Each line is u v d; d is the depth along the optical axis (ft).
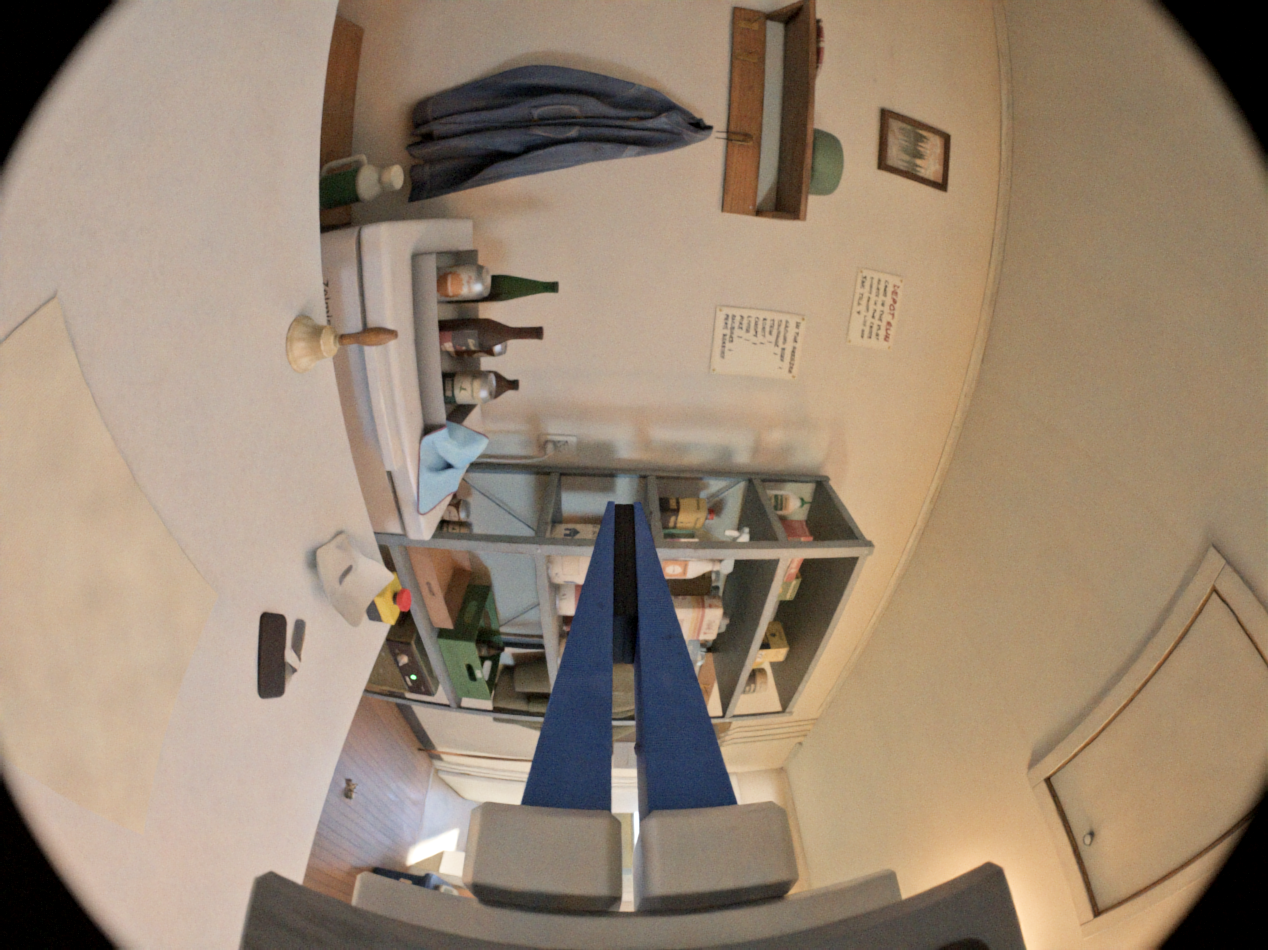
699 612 4.545
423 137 3.002
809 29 2.167
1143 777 1.270
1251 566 0.809
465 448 3.007
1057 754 2.324
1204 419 1.336
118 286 0.595
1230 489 1.084
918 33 2.399
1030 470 3.421
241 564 1.310
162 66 0.360
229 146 0.863
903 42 2.497
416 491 2.714
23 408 0.308
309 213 1.503
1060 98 1.876
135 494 0.769
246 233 1.134
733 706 4.948
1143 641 1.776
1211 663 1.008
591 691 0.187
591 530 4.066
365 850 4.823
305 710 1.596
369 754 5.854
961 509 4.538
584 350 4.175
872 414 4.561
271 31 0.728
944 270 3.737
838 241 3.663
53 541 0.423
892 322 4.035
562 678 0.192
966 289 3.821
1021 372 3.499
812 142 2.691
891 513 5.242
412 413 2.563
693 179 3.409
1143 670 1.673
